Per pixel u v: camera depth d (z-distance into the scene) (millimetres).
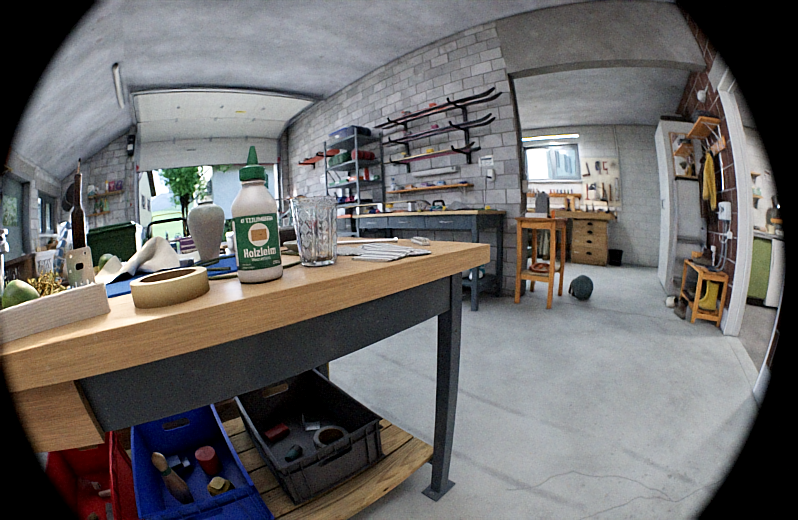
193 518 386
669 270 2084
